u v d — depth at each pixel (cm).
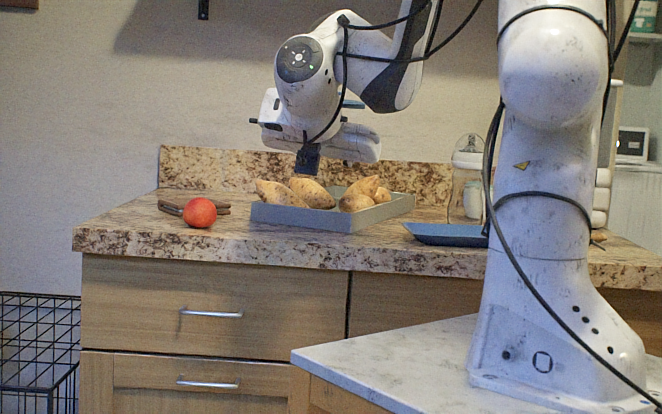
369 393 83.2
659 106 408.6
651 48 421.3
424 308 132.0
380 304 131.9
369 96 113.7
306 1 182.3
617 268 128.7
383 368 89.0
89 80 184.7
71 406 195.2
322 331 132.6
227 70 184.4
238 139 186.5
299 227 142.8
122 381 133.8
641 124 426.5
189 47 183.7
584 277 86.9
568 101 76.0
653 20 397.3
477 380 85.4
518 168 87.0
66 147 186.8
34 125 186.1
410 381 85.5
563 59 75.0
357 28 109.8
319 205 157.1
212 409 135.1
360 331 132.6
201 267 131.2
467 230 143.6
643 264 129.4
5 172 187.6
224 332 132.6
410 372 88.3
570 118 78.0
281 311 132.1
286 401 134.9
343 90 114.3
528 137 90.0
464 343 100.5
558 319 76.2
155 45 183.7
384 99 112.9
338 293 131.7
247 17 182.8
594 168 88.2
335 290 131.6
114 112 185.7
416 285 131.5
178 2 182.4
